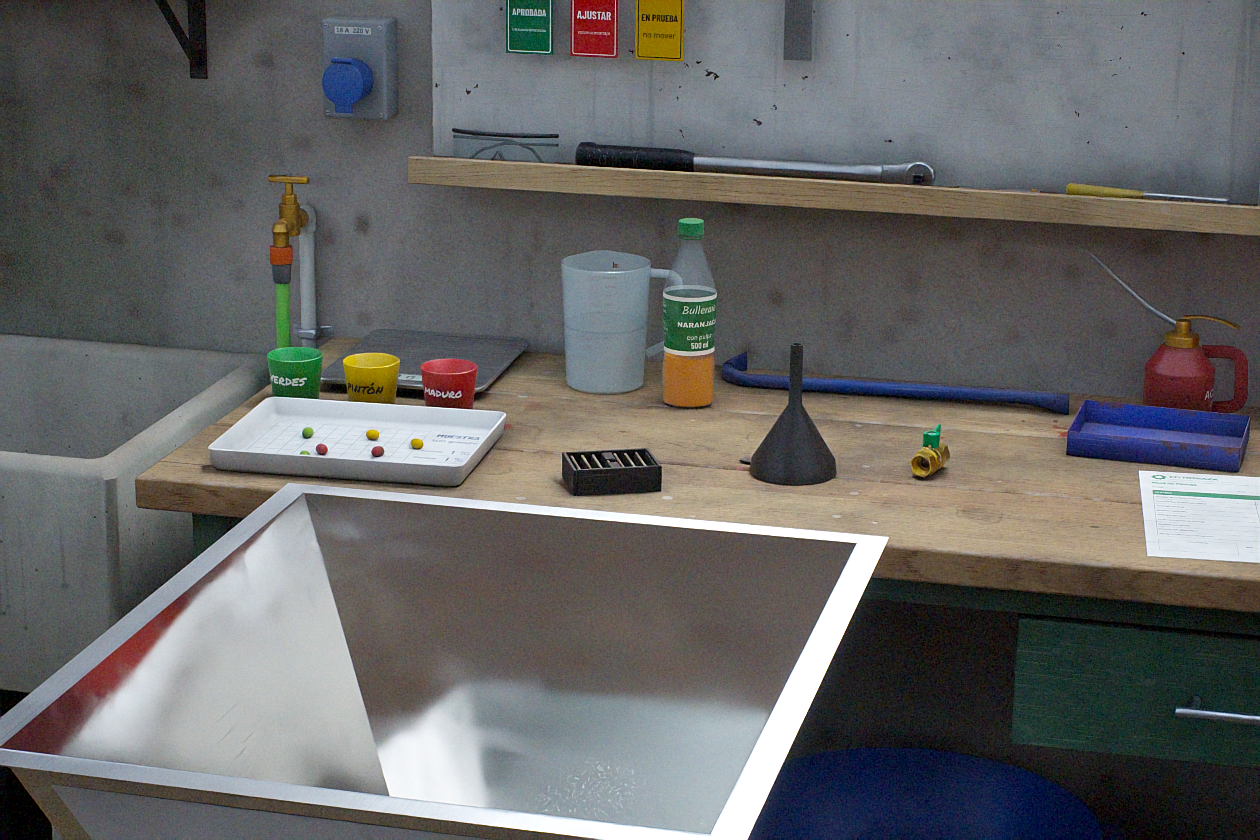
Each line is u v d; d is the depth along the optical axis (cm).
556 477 290.4
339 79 331.2
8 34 351.2
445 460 294.9
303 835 123.7
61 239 357.9
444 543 162.0
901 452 300.9
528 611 160.5
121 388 354.8
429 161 327.5
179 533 321.8
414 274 346.4
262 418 307.7
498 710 160.6
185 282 355.1
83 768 123.4
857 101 322.0
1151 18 310.3
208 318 355.7
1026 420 314.1
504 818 118.7
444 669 161.6
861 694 347.5
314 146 344.8
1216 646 268.9
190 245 353.3
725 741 157.2
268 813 123.4
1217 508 281.9
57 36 349.5
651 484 285.4
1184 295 321.7
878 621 343.9
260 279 352.2
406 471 286.3
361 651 162.9
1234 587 261.7
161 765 138.6
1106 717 274.1
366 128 342.3
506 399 320.5
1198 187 314.6
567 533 160.3
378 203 344.8
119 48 347.8
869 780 334.6
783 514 278.7
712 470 293.5
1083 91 314.8
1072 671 273.6
